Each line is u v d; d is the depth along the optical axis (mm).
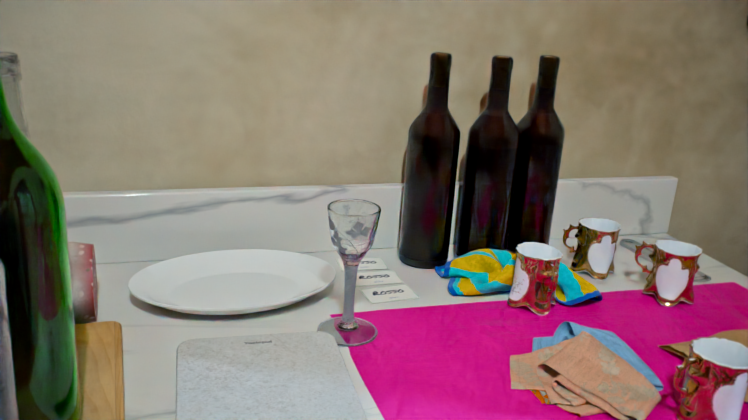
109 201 972
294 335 804
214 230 1029
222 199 1017
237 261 996
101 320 846
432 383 760
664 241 1008
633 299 995
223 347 769
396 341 841
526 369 792
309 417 660
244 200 1027
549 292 908
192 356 748
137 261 1011
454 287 974
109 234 987
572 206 1196
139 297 849
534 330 889
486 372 788
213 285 940
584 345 777
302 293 925
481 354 824
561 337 841
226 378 713
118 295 910
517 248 942
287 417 658
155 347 796
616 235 1047
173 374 747
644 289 1012
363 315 898
